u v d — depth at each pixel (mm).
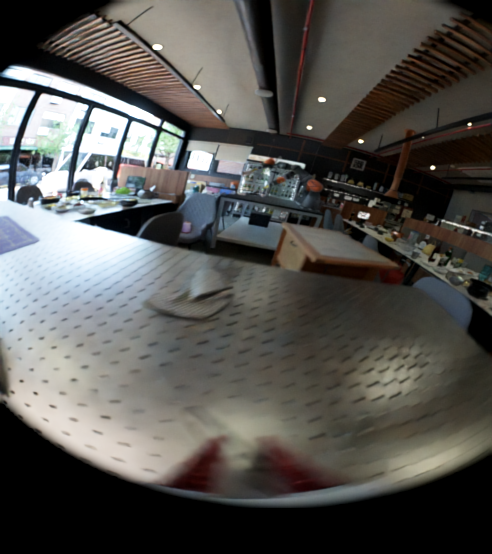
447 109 1310
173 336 190
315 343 231
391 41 558
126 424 51
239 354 189
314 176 4527
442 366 178
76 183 1487
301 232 1003
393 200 5109
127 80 1375
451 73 656
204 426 80
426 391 133
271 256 2689
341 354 213
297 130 3903
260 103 2593
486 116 767
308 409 119
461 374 151
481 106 909
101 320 168
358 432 84
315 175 4908
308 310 313
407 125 2186
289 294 356
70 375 72
